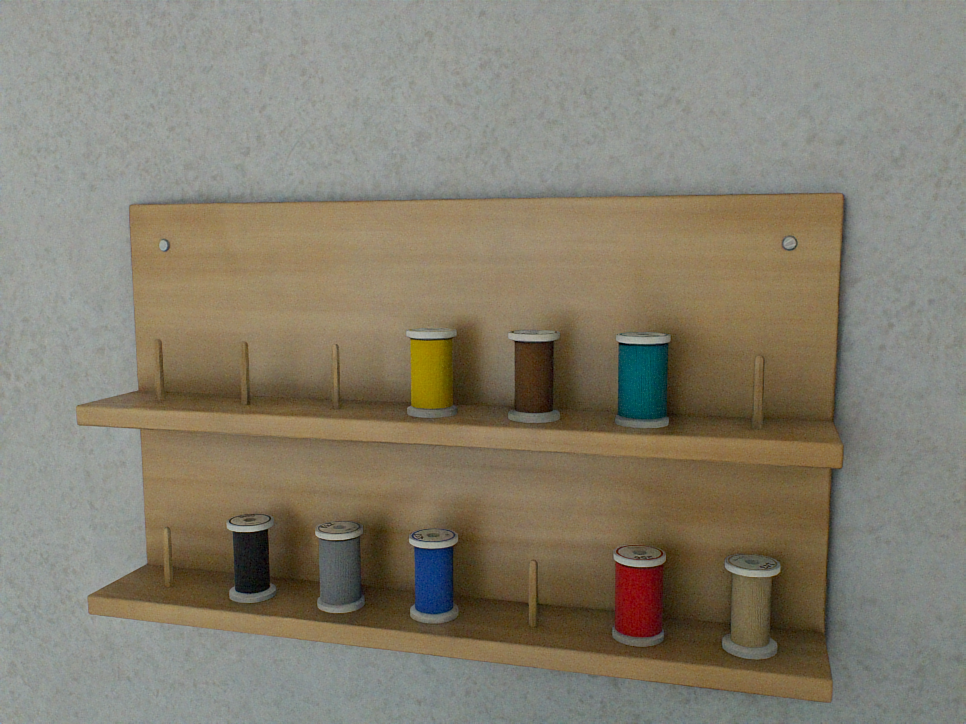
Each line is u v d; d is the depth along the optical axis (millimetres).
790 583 507
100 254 611
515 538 546
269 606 544
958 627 497
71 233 615
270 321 572
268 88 565
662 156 508
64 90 603
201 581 585
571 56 514
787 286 489
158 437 603
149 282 591
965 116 467
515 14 520
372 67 546
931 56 467
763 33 487
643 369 471
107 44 590
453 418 502
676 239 501
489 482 546
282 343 571
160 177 592
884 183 480
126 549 634
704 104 499
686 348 507
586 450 469
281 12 557
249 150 573
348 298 556
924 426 489
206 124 579
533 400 491
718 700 537
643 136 509
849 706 518
